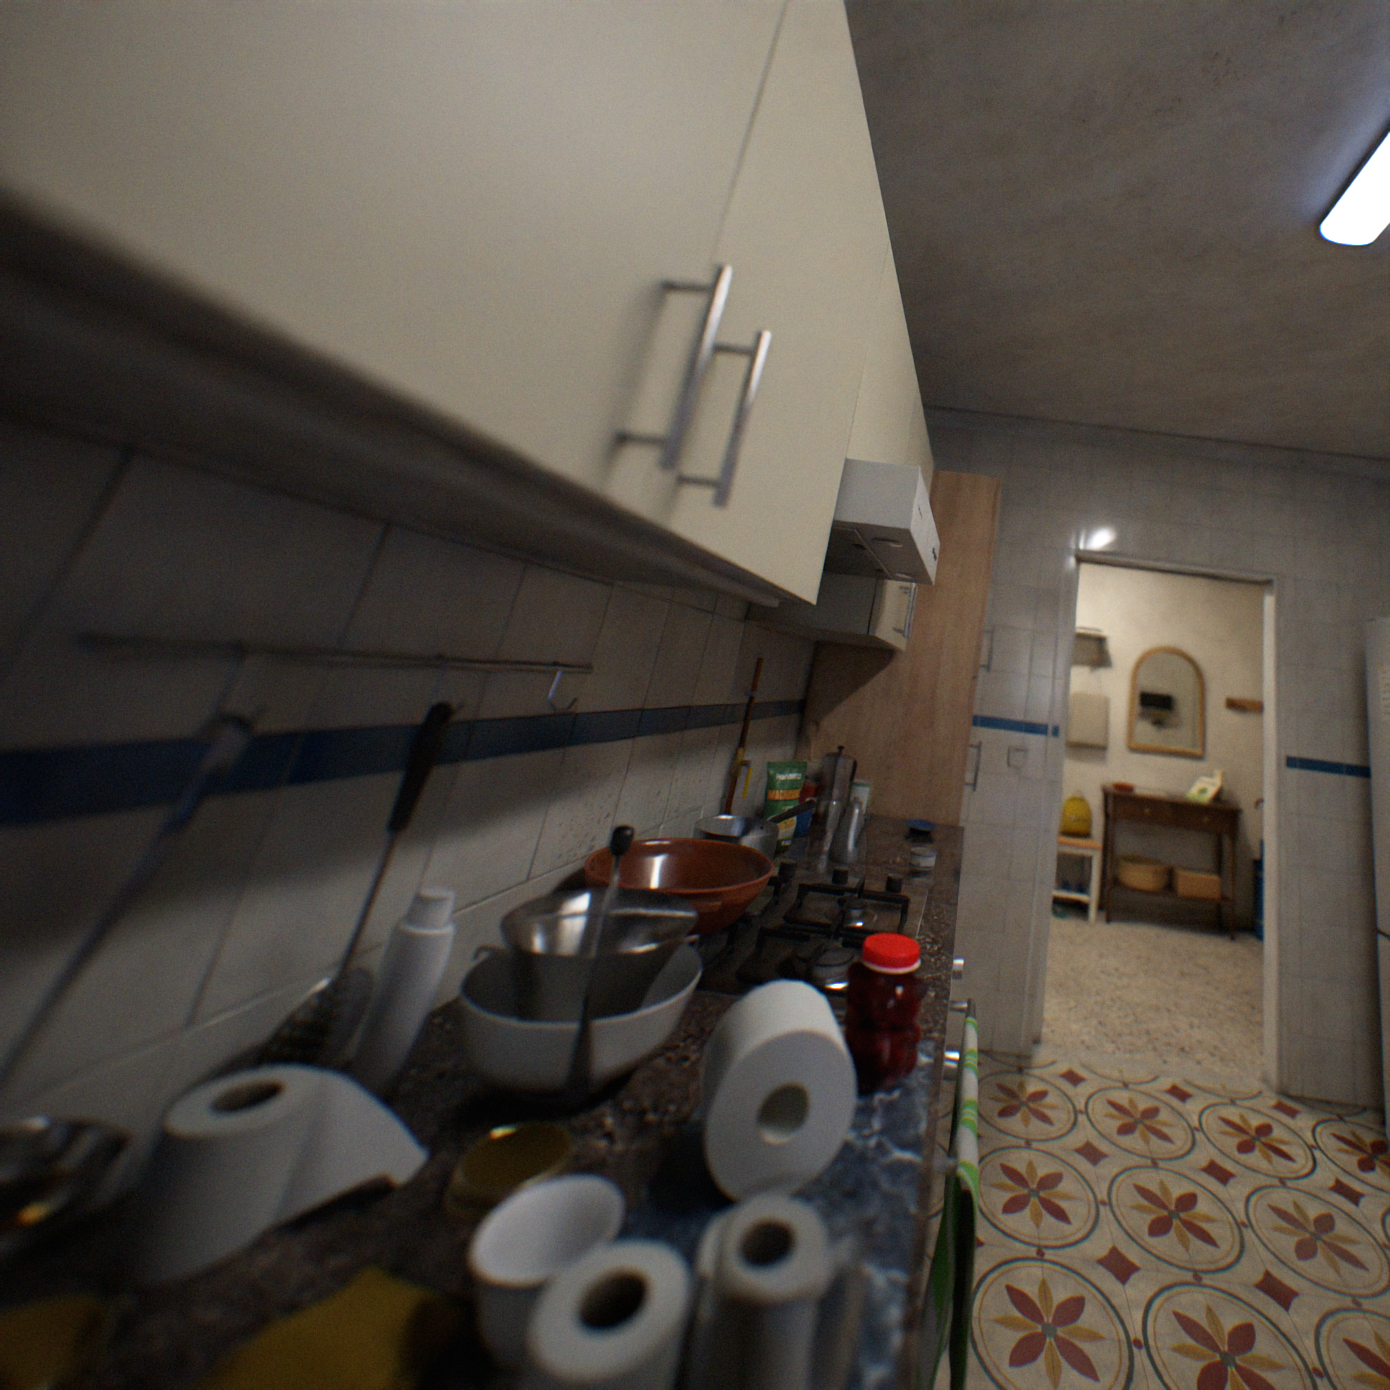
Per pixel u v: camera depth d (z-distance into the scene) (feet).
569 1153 1.810
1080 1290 4.969
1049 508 10.143
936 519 8.010
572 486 1.365
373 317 0.874
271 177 0.738
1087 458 10.386
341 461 1.401
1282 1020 8.215
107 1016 1.527
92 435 1.385
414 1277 1.474
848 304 3.222
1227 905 14.360
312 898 1.984
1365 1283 5.372
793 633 6.651
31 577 1.321
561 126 1.170
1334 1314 5.047
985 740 9.154
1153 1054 8.522
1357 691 9.370
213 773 1.511
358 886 2.132
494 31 1.006
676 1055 2.403
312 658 1.746
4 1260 1.404
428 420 1.047
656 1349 1.139
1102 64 4.467
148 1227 1.405
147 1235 1.401
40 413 1.305
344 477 1.573
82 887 1.456
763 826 4.310
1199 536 10.024
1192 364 8.129
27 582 1.316
